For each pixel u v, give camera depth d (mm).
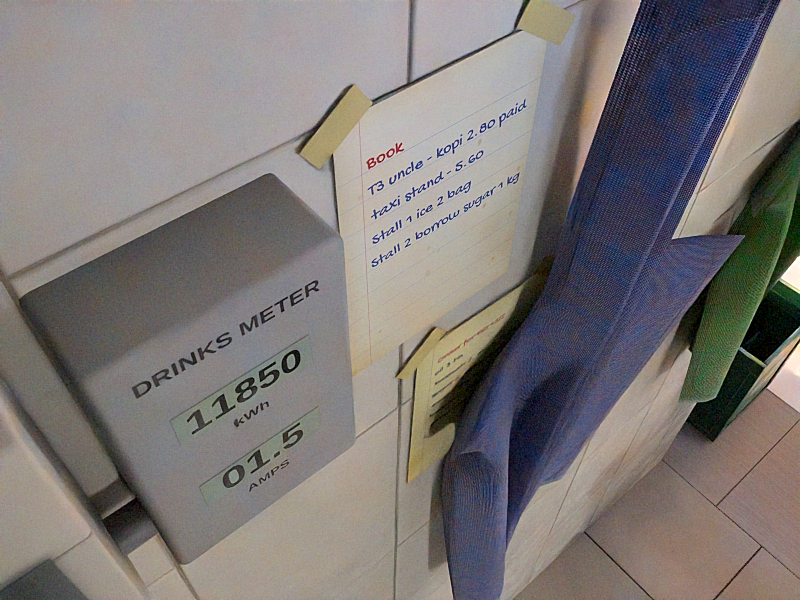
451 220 462
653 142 446
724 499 1831
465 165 434
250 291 293
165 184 300
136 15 248
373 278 444
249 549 571
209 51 276
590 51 455
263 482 396
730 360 1072
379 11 319
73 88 250
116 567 292
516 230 538
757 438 1941
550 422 695
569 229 528
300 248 305
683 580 1703
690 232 829
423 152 399
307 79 316
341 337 357
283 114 319
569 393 648
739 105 684
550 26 404
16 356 304
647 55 417
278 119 319
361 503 669
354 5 308
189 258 301
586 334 585
